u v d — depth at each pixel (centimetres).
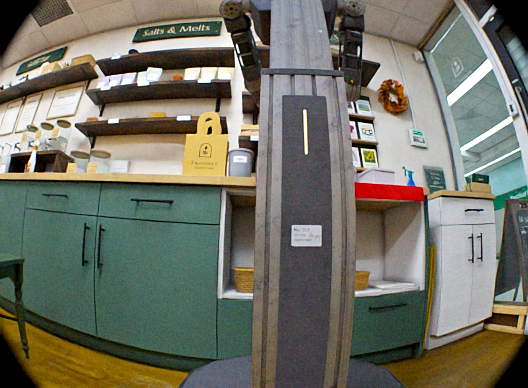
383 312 108.4
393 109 184.4
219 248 112.7
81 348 95.2
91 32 190.0
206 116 128.0
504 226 138.6
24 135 144.4
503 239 138.3
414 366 95.5
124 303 102.4
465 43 277.8
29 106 172.4
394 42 208.5
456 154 186.0
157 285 105.6
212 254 110.2
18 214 105.5
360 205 150.2
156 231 110.6
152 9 181.0
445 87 446.6
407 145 183.1
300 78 48.2
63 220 107.8
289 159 44.5
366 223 164.8
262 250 41.9
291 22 53.9
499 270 138.4
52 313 96.3
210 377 54.0
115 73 179.4
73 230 107.3
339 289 39.7
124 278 105.0
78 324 97.2
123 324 100.1
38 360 62.9
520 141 100.7
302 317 38.9
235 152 122.3
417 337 105.9
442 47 306.7
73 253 104.9
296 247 41.4
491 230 122.7
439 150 185.0
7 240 101.1
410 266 127.5
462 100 473.9
